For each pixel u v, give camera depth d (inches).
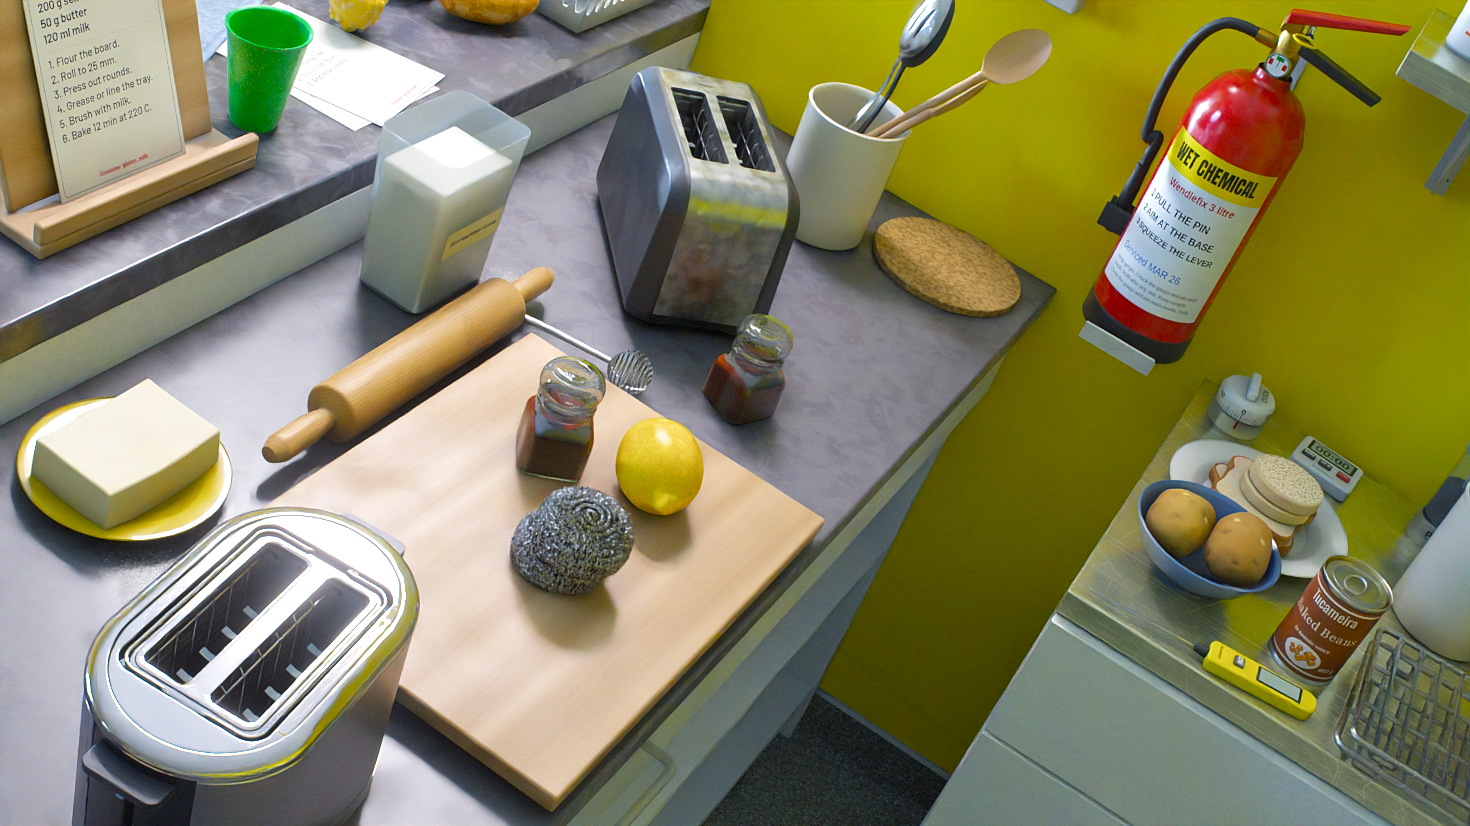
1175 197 70.37
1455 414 74.00
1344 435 77.13
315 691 39.31
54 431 50.18
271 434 54.01
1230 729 61.76
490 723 47.89
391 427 56.44
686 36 83.98
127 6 55.45
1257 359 77.78
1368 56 69.49
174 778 36.74
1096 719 64.32
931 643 94.51
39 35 52.49
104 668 37.81
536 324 64.45
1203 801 63.41
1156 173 71.76
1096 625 63.01
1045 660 64.37
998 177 80.57
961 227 82.70
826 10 81.37
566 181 74.62
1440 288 72.03
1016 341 77.96
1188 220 70.30
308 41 60.99
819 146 74.13
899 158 82.80
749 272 66.44
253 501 53.39
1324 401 76.95
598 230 72.28
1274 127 67.57
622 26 79.57
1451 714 64.43
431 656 49.15
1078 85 76.59
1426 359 73.66
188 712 37.64
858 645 97.25
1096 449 84.09
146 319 56.77
